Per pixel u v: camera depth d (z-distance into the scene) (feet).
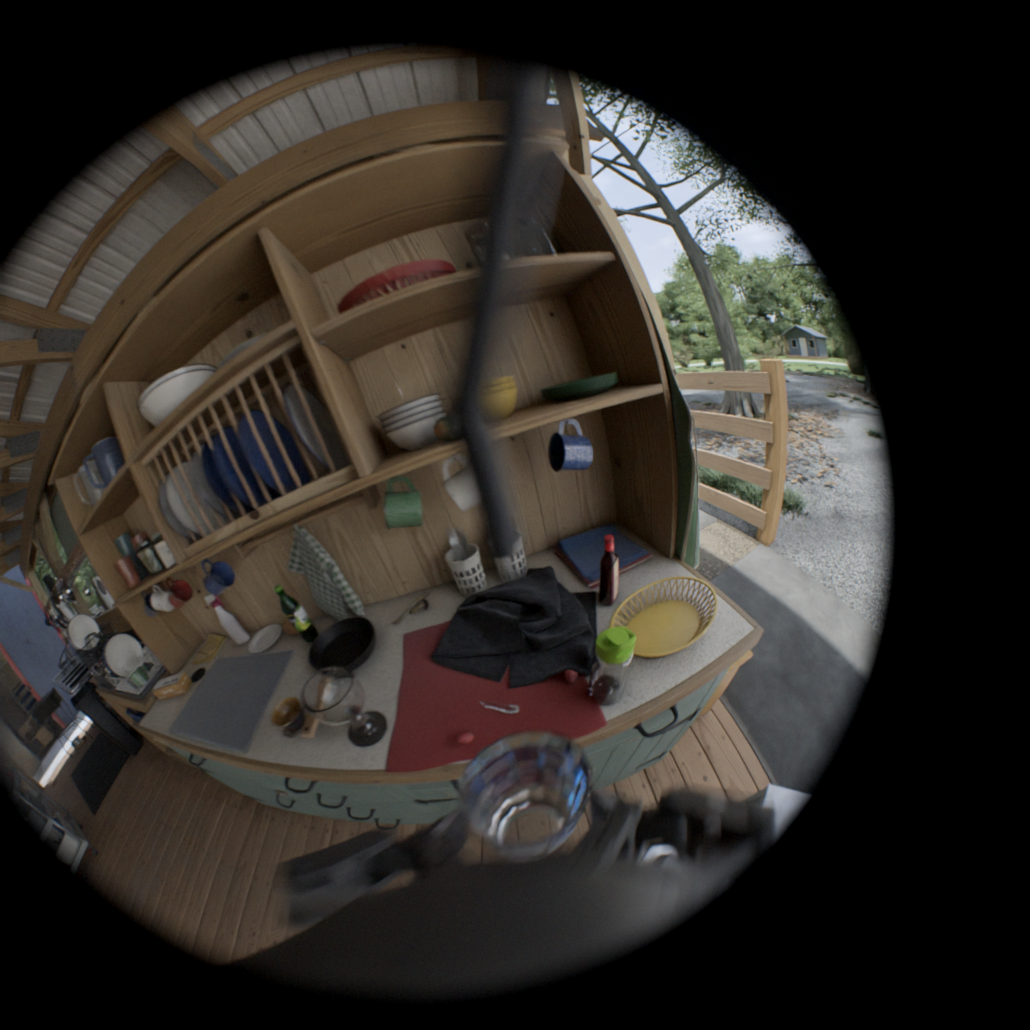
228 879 1.474
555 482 2.476
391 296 1.245
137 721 3.606
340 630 2.782
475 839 2.112
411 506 1.988
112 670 2.720
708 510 5.311
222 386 1.550
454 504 2.625
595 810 0.216
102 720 3.755
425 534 2.762
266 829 2.623
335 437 2.280
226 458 1.898
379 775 1.260
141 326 1.158
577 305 1.674
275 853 2.164
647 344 1.194
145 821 2.143
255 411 1.948
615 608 1.688
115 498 2.086
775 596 2.237
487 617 2.061
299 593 3.153
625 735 1.238
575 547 2.429
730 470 3.930
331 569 2.390
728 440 7.639
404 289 1.225
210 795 3.254
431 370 2.157
